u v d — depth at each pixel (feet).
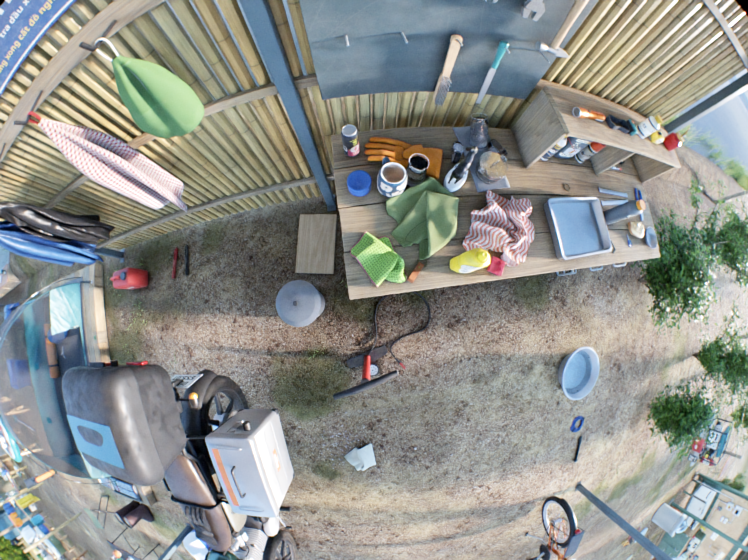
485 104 2.788
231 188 4.267
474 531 5.354
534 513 5.356
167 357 5.550
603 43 1.210
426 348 5.559
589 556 5.163
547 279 5.609
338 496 5.424
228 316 5.587
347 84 2.115
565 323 5.569
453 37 1.464
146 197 2.570
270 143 3.275
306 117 2.792
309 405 5.516
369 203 2.887
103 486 4.937
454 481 5.433
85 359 5.065
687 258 3.588
